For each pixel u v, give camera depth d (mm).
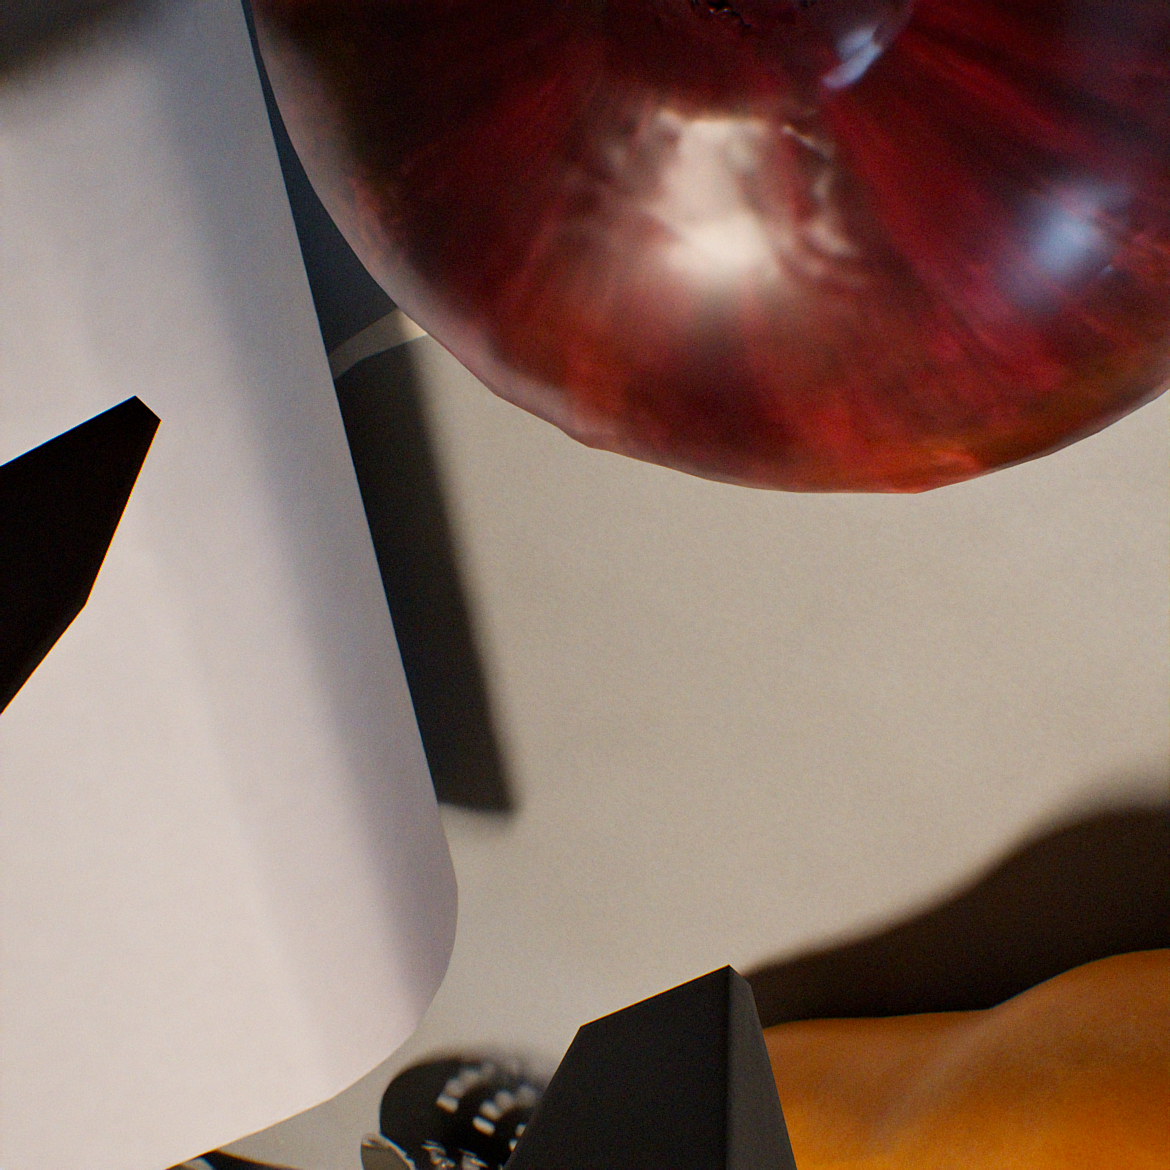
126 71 244
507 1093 419
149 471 269
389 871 327
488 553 329
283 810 306
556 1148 133
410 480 327
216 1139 335
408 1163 404
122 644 281
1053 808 312
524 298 177
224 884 308
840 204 166
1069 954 329
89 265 252
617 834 357
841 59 161
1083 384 178
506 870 375
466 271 178
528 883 375
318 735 305
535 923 381
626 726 340
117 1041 317
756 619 314
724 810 342
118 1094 323
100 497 114
